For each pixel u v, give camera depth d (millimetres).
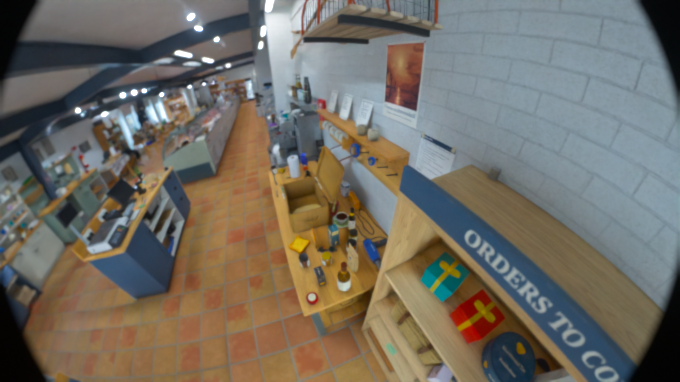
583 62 209
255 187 3472
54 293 1002
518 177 469
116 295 1409
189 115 10605
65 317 861
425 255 803
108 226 1176
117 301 1350
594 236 257
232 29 2281
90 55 872
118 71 1716
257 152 4844
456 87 601
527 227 357
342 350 1339
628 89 133
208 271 1957
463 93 583
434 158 812
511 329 457
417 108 824
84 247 973
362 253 1281
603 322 125
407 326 748
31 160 1172
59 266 1378
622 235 184
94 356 738
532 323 189
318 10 623
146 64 1913
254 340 1375
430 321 556
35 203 1249
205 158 3599
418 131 867
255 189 3416
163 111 7722
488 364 363
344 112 1498
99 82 1603
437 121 741
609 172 214
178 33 1899
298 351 1326
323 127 1876
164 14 1219
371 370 1184
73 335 766
